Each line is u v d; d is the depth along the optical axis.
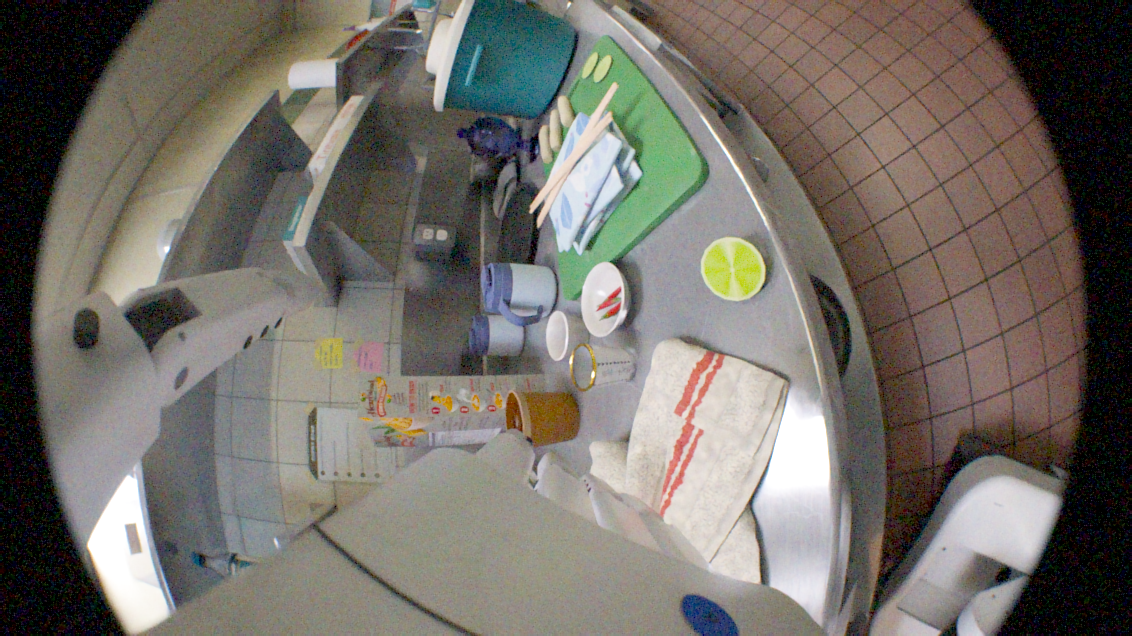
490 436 0.564
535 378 0.531
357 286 0.663
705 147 0.216
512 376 0.516
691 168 0.221
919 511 0.320
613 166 0.281
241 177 0.410
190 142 0.390
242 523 0.335
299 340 0.555
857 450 0.467
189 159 0.395
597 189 0.298
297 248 0.383
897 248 0.478
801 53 0.567
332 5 0.743
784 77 0.685
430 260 0.775
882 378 0.539
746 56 0.805
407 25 0.931
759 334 0.184
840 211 0.644
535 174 0.615
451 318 0.752
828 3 0.321
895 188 0.441
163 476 0.158
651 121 0.260
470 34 0.349
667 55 0.367
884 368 0.535
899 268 0.480
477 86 0.454
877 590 0.303
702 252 0.231
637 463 0.238
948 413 0.313
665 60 0.266
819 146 0.658
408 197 0.803
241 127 0.337
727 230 0.206
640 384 0.303
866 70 0.364
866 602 0.274
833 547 0.105
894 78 0.281
